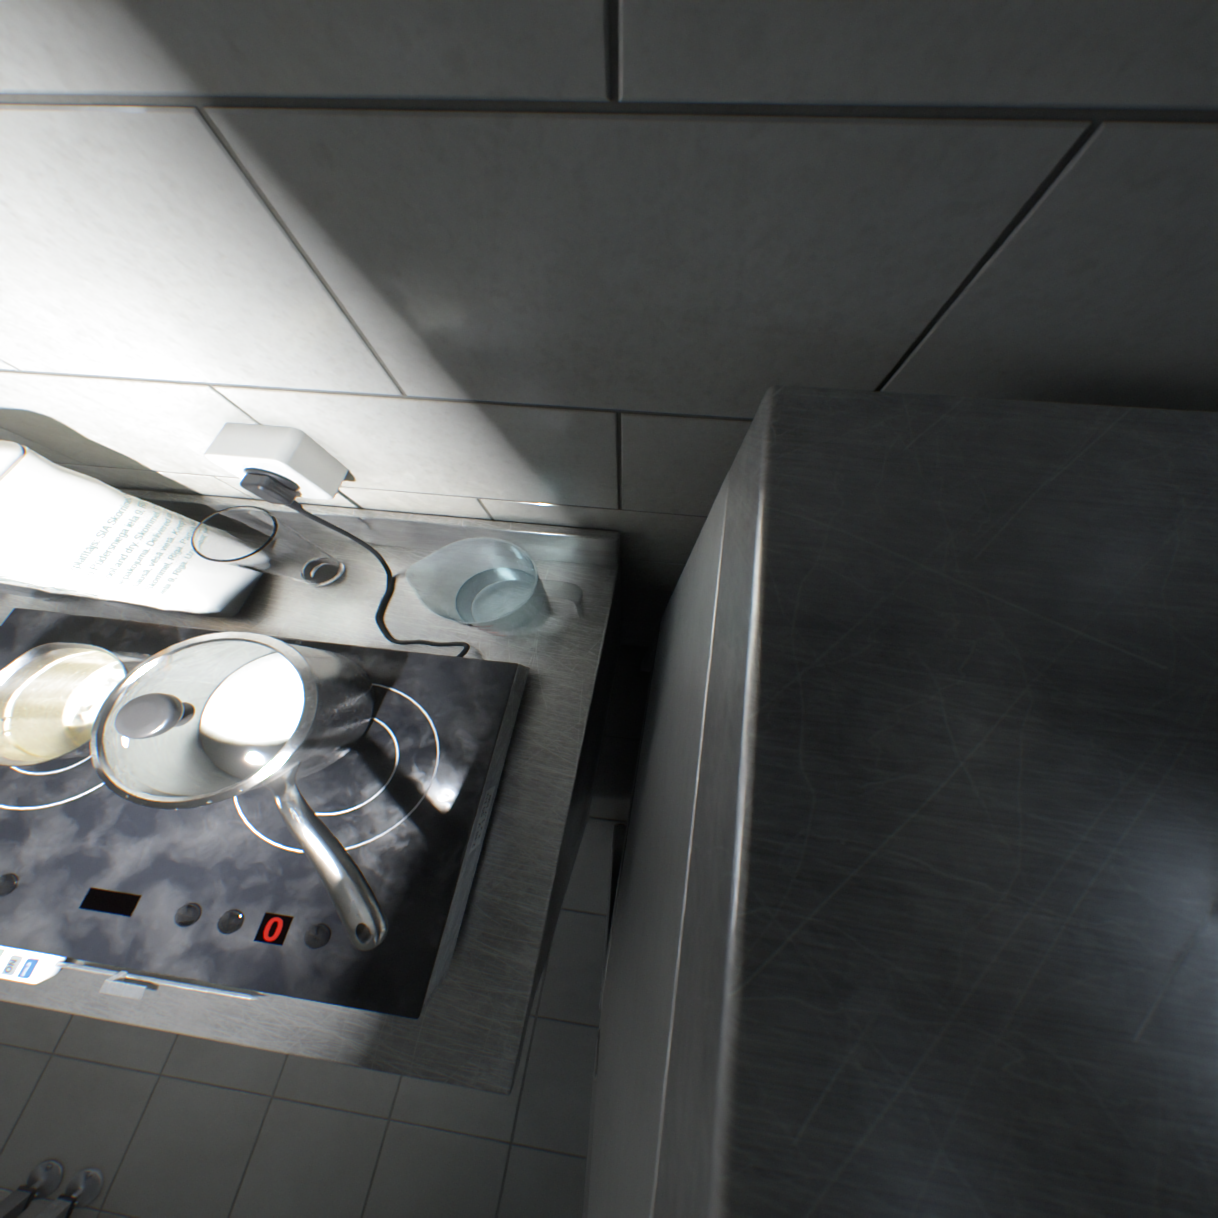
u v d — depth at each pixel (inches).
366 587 22.08
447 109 5.60
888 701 5.06
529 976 15.67
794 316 7.86
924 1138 3.64
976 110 5.07
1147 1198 3.48
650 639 48.80
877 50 4.67
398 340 9.50
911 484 6.24
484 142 5.86
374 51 5.12
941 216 6.09
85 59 5.48
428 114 5.64
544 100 5.39
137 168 6.67
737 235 6.64
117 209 7.33
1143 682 5.06
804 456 6.50
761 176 5.88
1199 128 4.98
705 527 12.23
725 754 5.65
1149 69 4.59
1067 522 5.92
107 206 7.30
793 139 5.47
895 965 4.10
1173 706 4.94
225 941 13.98
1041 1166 3.56
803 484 6.30
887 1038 3.90
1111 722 4.90
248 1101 39.96
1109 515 5.95
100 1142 39.16
